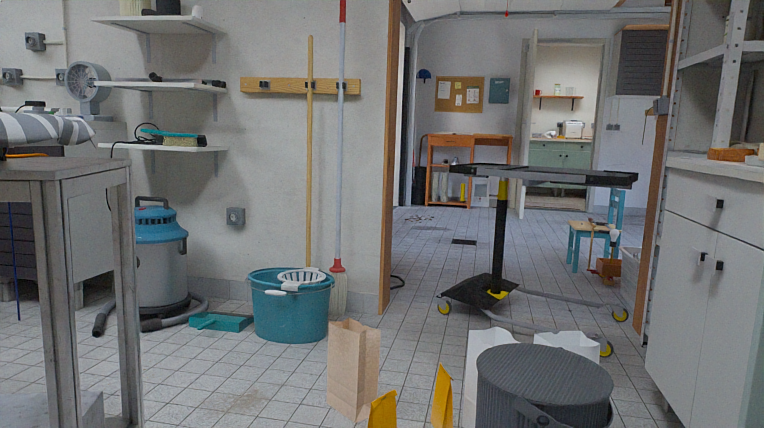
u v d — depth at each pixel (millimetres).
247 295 2648
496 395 1145
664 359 1582
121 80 2388
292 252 2565
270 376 1855
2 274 2413
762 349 827
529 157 7826
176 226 2381
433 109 6462
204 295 2697
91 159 1150
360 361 1575
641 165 6080
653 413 1696
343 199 2468
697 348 1355
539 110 8238
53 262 878
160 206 2415
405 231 4686
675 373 1489
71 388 924
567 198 7740
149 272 2279
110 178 1098
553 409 1075
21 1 2648
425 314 2549
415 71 5998
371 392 1620
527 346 1357
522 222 5411
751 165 1171
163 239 2276
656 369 1644
